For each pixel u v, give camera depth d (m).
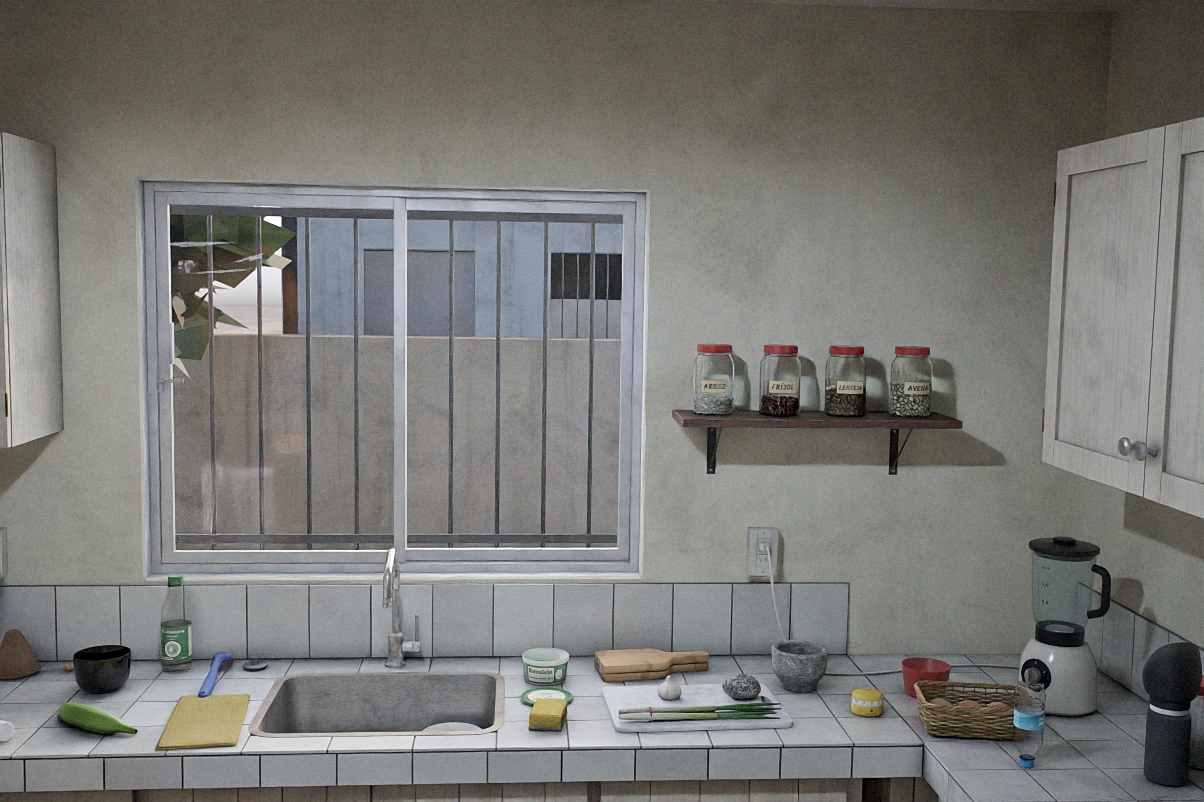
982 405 3.110
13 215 2.642
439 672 2.940
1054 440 2.593
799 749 2.530
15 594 2.965
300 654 3.030
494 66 2.940
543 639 3.071
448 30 2.925
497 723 2.611
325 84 2.915
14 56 2.858
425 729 2.852
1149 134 2.220
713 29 2.970
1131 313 2.293
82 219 2.904
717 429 3.065
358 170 2.940
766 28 2.979
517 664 3.015
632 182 2.991
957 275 3.073
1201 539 2.624
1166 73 2.784
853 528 3.115
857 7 2.991
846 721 2.662
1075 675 2.698
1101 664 3.036
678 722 2.607
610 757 2.502
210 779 2.445
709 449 3.063
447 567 3.098
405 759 2.470
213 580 3.008
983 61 3.026
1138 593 2.884
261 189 2.976
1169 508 2.751
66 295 2.918
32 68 2.864
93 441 2.955
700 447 3.066
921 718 2.667
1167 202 2.156
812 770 2.536
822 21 2.988
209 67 2.892
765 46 2.983
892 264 3.058
